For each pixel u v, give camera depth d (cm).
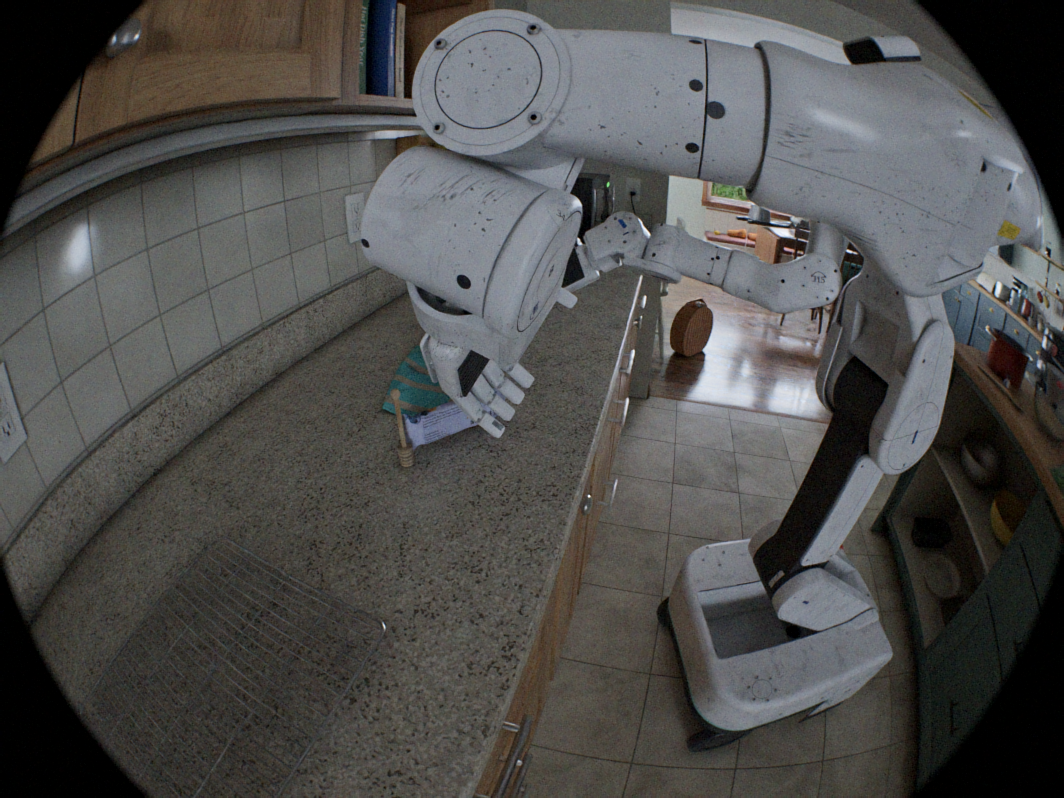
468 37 15.6
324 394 73.1
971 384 93.6
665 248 76.1
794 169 14.7
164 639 29.5
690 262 75.0
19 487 23.6
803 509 72.9
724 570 103.0
